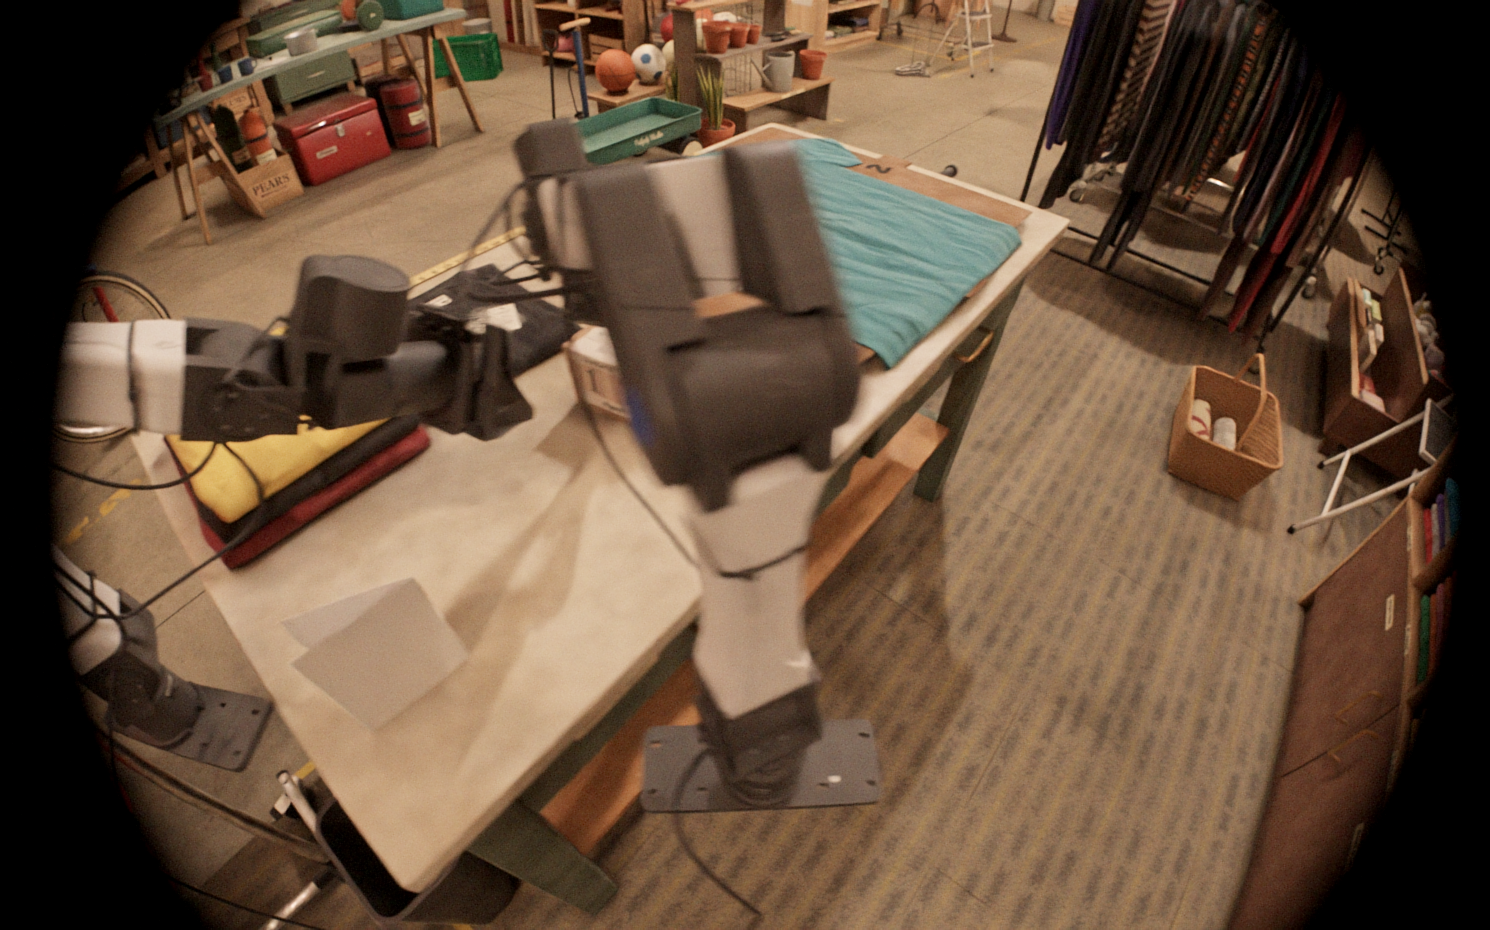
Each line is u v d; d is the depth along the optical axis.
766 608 0.325
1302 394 2.305
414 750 0.510
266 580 0.614
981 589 1.664
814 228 0.238
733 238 0.261
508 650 0.577
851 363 0.244
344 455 0.671
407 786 0.490
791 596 0.332
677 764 0.504
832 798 0.490
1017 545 1.765
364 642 0.459
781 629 0.345
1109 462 2.000
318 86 4.412
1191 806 1.282
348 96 3.446
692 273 0.264
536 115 4.097
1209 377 2.065
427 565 0.637
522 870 0.726
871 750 0.516
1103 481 1.942
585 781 1.037
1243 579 1.699
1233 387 2.041
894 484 1.510
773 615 0.332
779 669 0.373
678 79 3.409
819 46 5.256
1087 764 1.353
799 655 0.380
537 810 0.628
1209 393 2.095
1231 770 1.333
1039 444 2.045
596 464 0.739
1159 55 2.655
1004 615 1.612
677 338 0.220
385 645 0.479
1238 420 2.085
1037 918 1.144
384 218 3.043
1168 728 1.407
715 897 1.170
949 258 1.037
